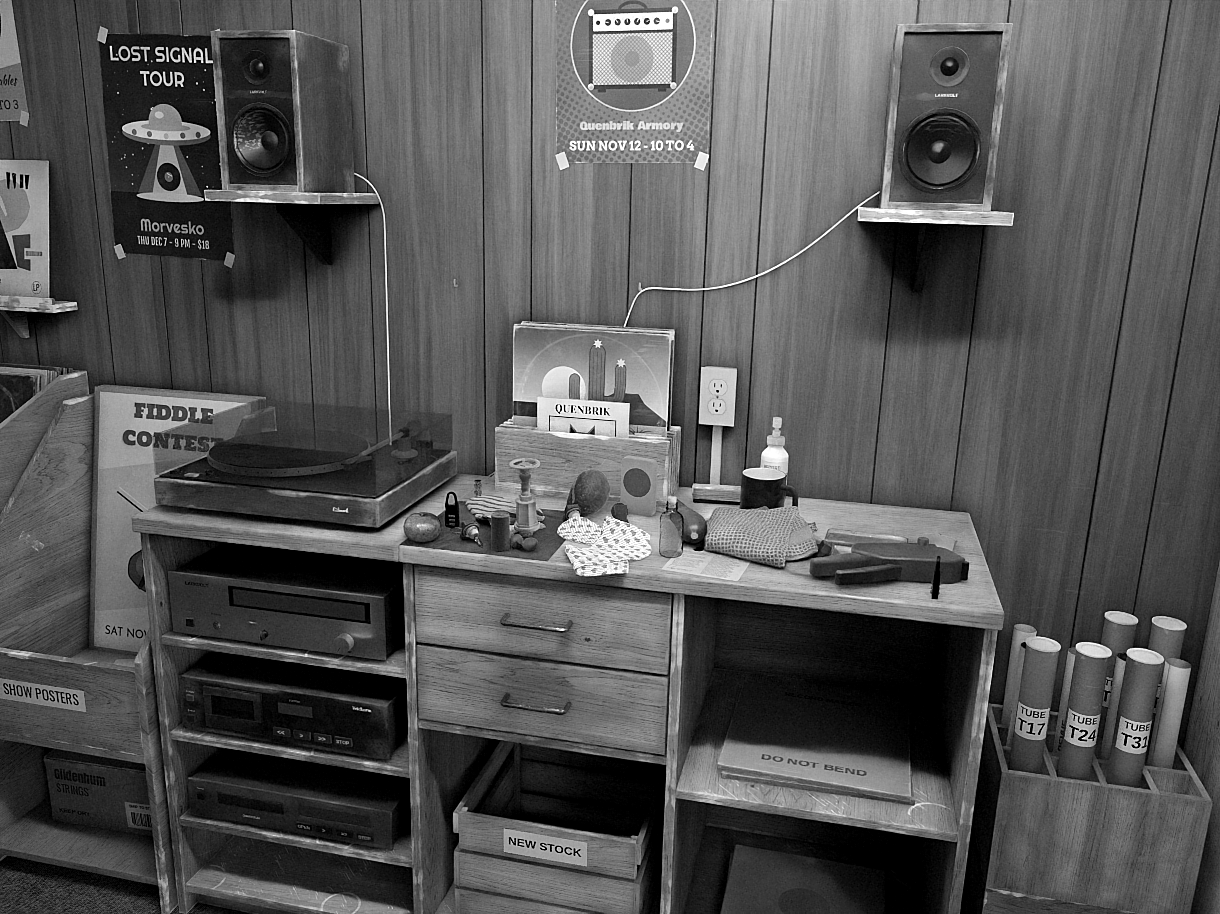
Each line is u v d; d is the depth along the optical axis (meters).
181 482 1.780
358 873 2.045
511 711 1.720
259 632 1.814
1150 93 1.698
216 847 2.097
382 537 1.714
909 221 1.610
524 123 1.954
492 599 1.675
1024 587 1.953
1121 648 1.844
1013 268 1.815
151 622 1.853
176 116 2.118
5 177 2.239
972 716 1.547
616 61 1.885
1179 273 1.756
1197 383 1.792
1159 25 1.671
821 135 1.835
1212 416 1.800
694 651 1.779
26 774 2.205
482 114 1.970
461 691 1.733
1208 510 1.841
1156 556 1.882
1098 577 1.916
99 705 1.912
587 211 1.968
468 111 1.973
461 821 1.858
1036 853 1.785
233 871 2.041
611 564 1.605
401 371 2.144
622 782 2.139
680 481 2.061
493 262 2.038
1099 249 1.775
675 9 1.838
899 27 1.548
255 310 2.189
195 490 1.777
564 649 1.667
